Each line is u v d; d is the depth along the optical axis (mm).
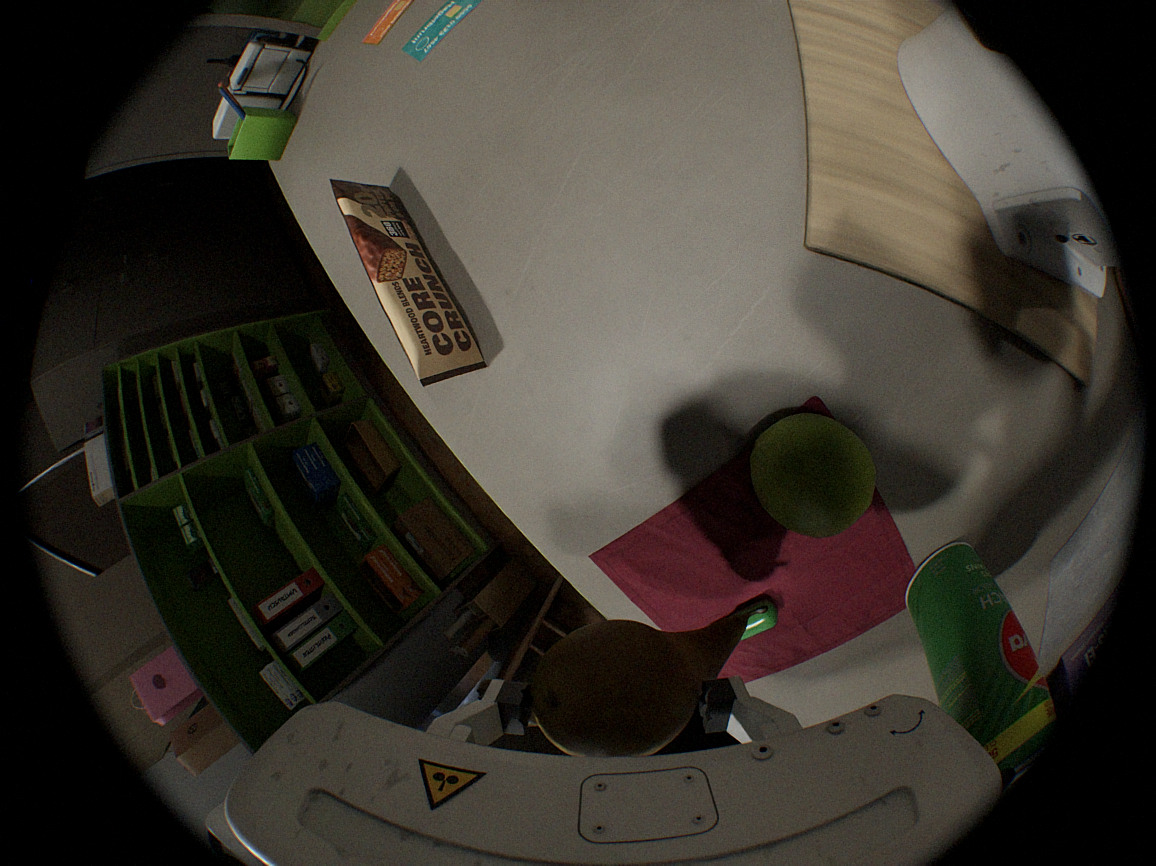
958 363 123
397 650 1514
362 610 1327
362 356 1740
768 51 107
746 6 93
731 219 158
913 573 160
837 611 191
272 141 255
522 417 245
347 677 834
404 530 1486
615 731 86
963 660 77
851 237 128
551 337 219
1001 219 68
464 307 238
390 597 1307
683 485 214
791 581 201
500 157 193
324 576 1020
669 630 252
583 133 170
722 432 196
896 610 170
